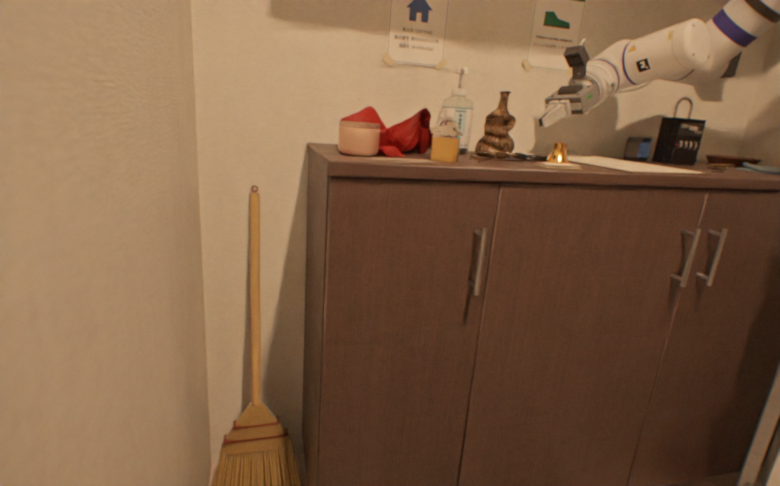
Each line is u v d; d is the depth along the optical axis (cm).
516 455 103.0
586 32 115.9
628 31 118.7
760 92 133.4
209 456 120.7
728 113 134.4
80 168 36.0
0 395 24.9
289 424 127.7
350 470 92.4
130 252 49.5
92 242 38.5
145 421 55.4
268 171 106.2
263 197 107.7
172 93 73.2
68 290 33.7
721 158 123.7
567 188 85.8
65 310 33.1
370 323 83.7
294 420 127.7
